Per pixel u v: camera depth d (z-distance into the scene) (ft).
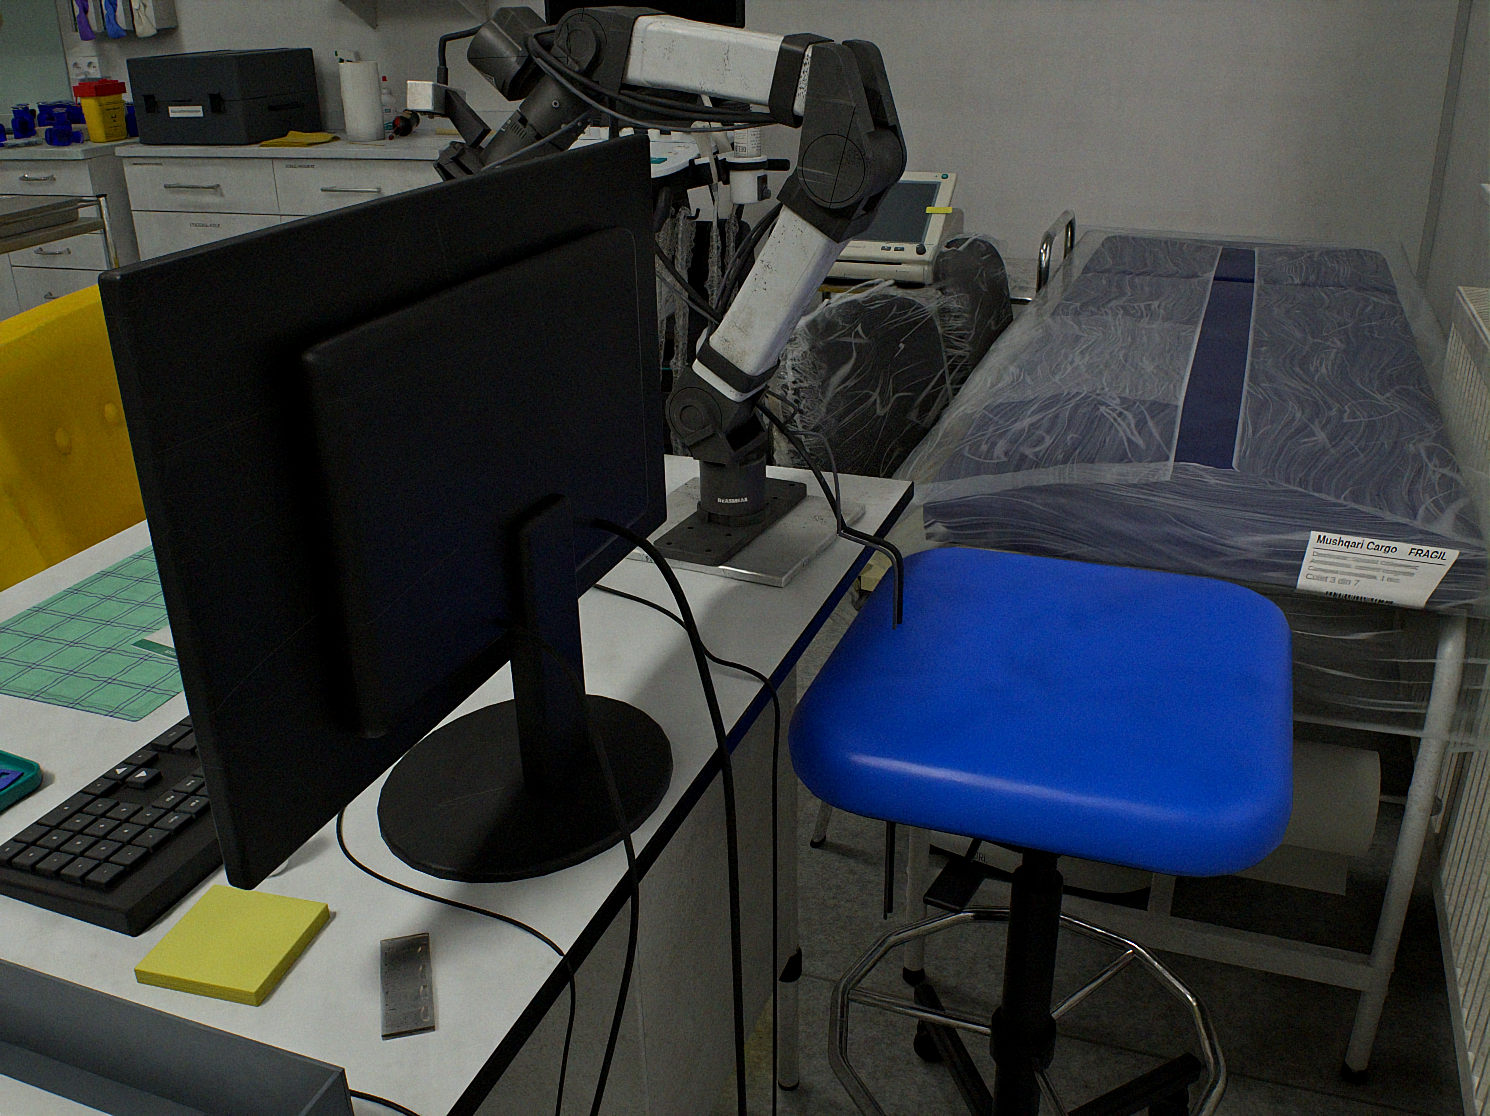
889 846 4.295
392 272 2.187
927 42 11.528
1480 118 8.954
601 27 3.558
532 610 2.550
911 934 4.915
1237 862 3.137
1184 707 3.502
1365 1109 5.248
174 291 1.736
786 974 5.173
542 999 2.258
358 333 2.020
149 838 2.552
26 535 6.203
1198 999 4.522
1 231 8.463
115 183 13.601
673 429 3.948
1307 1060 5.510
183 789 2.719
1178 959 6.125
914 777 3.331
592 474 2.798
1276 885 6.605
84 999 1.981
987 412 5.999
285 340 1.958
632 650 3.409
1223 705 3.511
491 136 12.788
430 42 13.232
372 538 2.088
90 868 2.470
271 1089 1.897
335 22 13.526
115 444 7.001
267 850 2.065
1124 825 3.155
